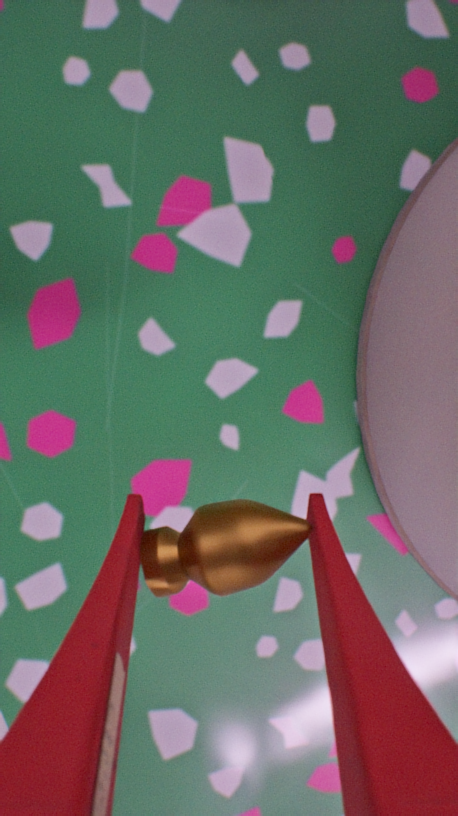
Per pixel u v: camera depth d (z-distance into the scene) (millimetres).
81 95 224
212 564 140
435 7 241
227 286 240
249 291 242
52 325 231
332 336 249
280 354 247
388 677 108
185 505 248
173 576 147
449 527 219
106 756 104
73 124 225
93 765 97
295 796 270
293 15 233
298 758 268
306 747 268
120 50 224
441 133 247
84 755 97
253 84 233
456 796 90
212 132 233
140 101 227
